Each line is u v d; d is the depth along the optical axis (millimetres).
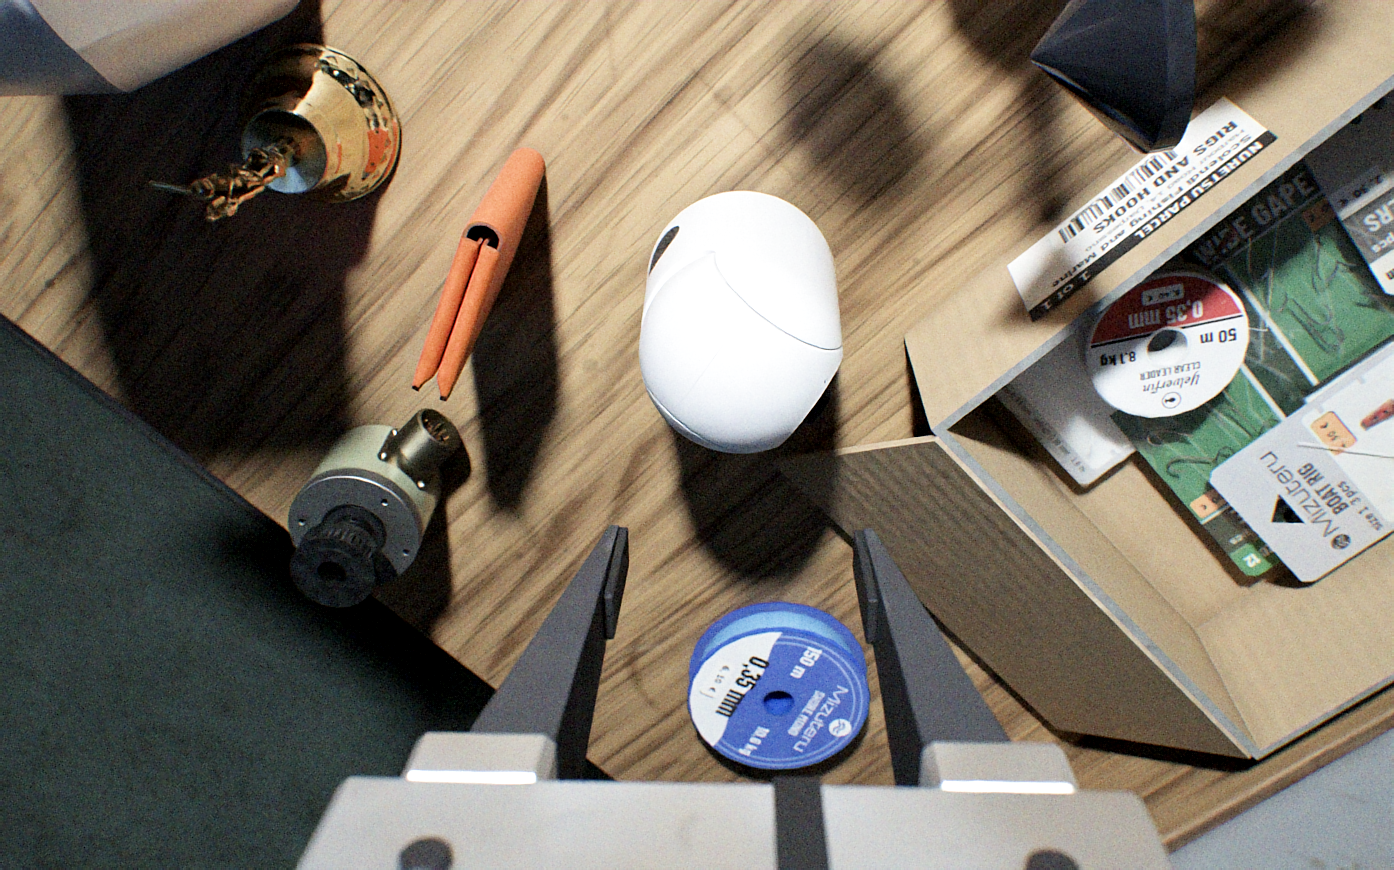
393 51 459
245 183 398
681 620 584
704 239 427
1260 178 388
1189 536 549
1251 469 508
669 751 624
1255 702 521
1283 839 502
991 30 450
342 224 492
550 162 478
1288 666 521
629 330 512
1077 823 143
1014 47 453
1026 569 477
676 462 542
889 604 221
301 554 476
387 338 516
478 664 600
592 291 504
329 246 497
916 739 179
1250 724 515
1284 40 439
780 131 470
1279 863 496
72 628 1159
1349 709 513
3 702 1059
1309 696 503
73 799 1051
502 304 507
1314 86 401
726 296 392
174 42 336
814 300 403
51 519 1222
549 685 190
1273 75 427
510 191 425
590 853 137
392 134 467
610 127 471
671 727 616
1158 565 557
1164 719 519
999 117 465
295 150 435
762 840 140
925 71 458
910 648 204
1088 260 433
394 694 1438
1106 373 475
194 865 1098
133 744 1130
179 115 472
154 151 480
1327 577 538
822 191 481
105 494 1296
